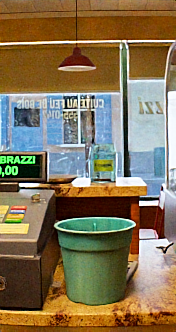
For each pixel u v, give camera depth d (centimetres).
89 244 87.7
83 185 131.6
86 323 83.9
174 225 124.7
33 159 120.8
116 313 84.2
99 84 440.1
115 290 89.7
